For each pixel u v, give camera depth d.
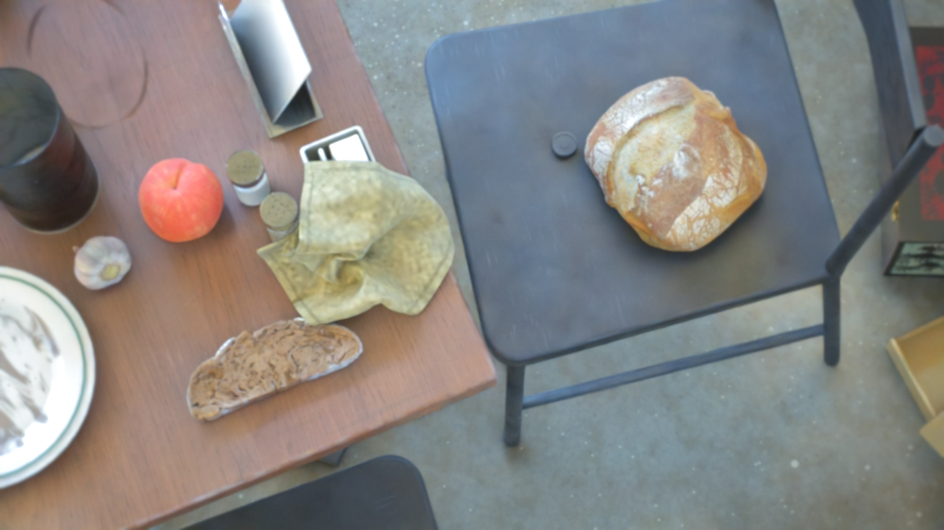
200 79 2.291
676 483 2.905
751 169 2.485
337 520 2.452
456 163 2.571
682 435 2.924
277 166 2.259
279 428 2.178
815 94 3.059
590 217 2.545
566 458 2.921
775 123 2.569
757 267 2.518
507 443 2.919
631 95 2.521
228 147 2.268
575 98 2.589
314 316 2.186
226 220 2.244
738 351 2.772
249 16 2.263
